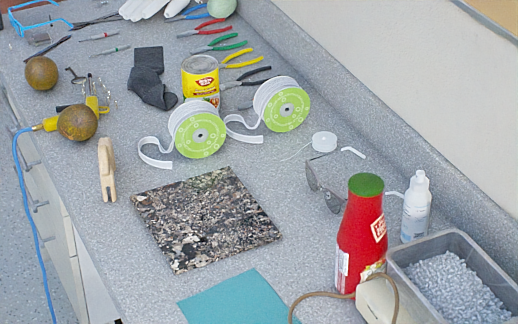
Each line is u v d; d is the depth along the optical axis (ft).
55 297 8.536
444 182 5.200
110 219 5.334
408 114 5.476
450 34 4.856
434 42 5.015
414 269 4.641
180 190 5.477
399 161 5.610
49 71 6.329
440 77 5.054
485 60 4.638
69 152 5.878
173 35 7.102
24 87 6.526
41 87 6.352
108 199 5.484
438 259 4.650
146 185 5.587
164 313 4.721
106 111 6.170
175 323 4.663
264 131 6.029
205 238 5.125
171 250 5.050
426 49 5.106
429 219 5.282
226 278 4.921
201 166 5.732
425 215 4.969
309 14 6.327
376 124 5.750
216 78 6.087
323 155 5.581
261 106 5.894
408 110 5.464
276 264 5.002
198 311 4.725
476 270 4.563
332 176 5.625
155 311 4.734
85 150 5.893
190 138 5.702
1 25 7.199
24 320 8.308
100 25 7.255
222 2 7.179
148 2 7.230
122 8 7.326
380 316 4.432
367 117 5.834
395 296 4.400
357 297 4.618
